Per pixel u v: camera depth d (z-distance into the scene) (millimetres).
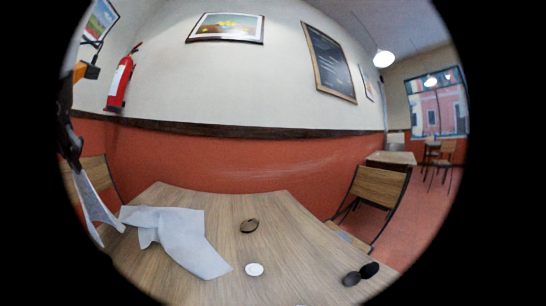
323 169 579
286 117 528
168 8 305
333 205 615
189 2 382
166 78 375
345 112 678
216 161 428
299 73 575
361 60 1028
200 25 411
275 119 512
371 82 1058
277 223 227
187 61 412
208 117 434
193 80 421
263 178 476
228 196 376
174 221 120
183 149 389
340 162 633
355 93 733
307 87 581
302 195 528
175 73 392
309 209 540
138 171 267
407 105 793
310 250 92
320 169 571
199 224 169
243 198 377
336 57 715
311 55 607
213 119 439
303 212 269
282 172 503
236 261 71
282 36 576
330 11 849
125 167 213
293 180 517
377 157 626
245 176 455
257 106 494
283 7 645
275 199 378
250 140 475
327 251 69
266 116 502
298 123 544
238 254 95
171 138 375
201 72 433
